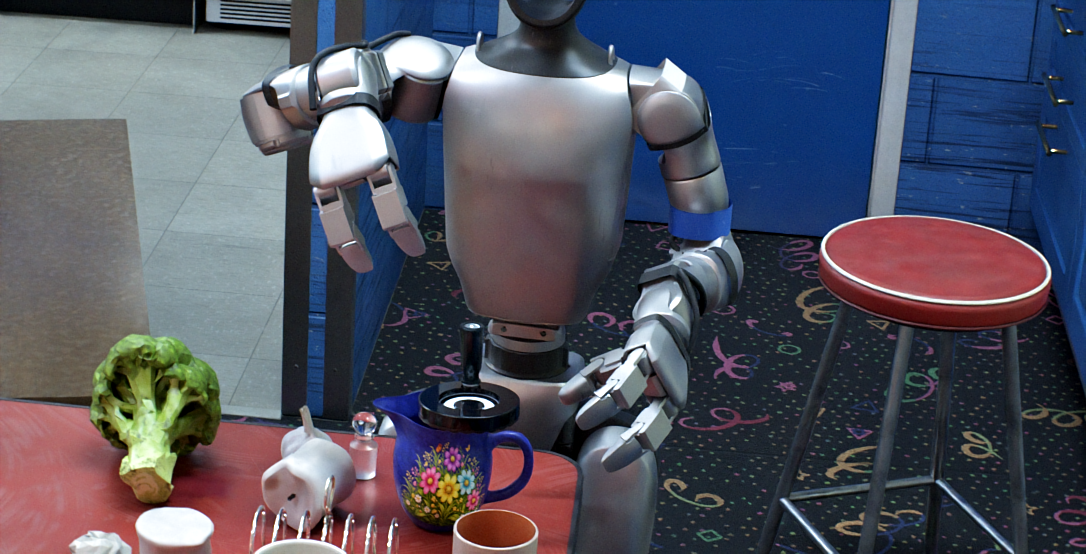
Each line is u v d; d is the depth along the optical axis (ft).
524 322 8.790
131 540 7.738
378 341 15.342
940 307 10.940
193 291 15.898
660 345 7.894
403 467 7.839
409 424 7.784
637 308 8.225
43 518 7.830
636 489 8.902
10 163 13.735
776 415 14.692
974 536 13.363
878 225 11.709
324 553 7.075
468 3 17.011
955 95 16.986
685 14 16.976
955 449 14.396
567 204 8.550
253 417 14.198
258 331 15.364
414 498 7.849
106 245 12.670
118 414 8.091
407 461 7.821
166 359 8.028
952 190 17.248
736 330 15.877
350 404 14.266
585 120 8.454
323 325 14.010
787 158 17.310
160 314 15.511
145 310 11.912
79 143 14.121
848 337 15.886
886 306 11.026
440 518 7.869
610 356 8.105
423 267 16.548
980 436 14.586
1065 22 16.023
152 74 20.157
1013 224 17.306
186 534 7.298
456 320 15.736
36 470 8.143
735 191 17.432
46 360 11.288
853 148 17.244
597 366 8.092
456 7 17.028
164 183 17.751
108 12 21.572
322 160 7.662
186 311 15.584
